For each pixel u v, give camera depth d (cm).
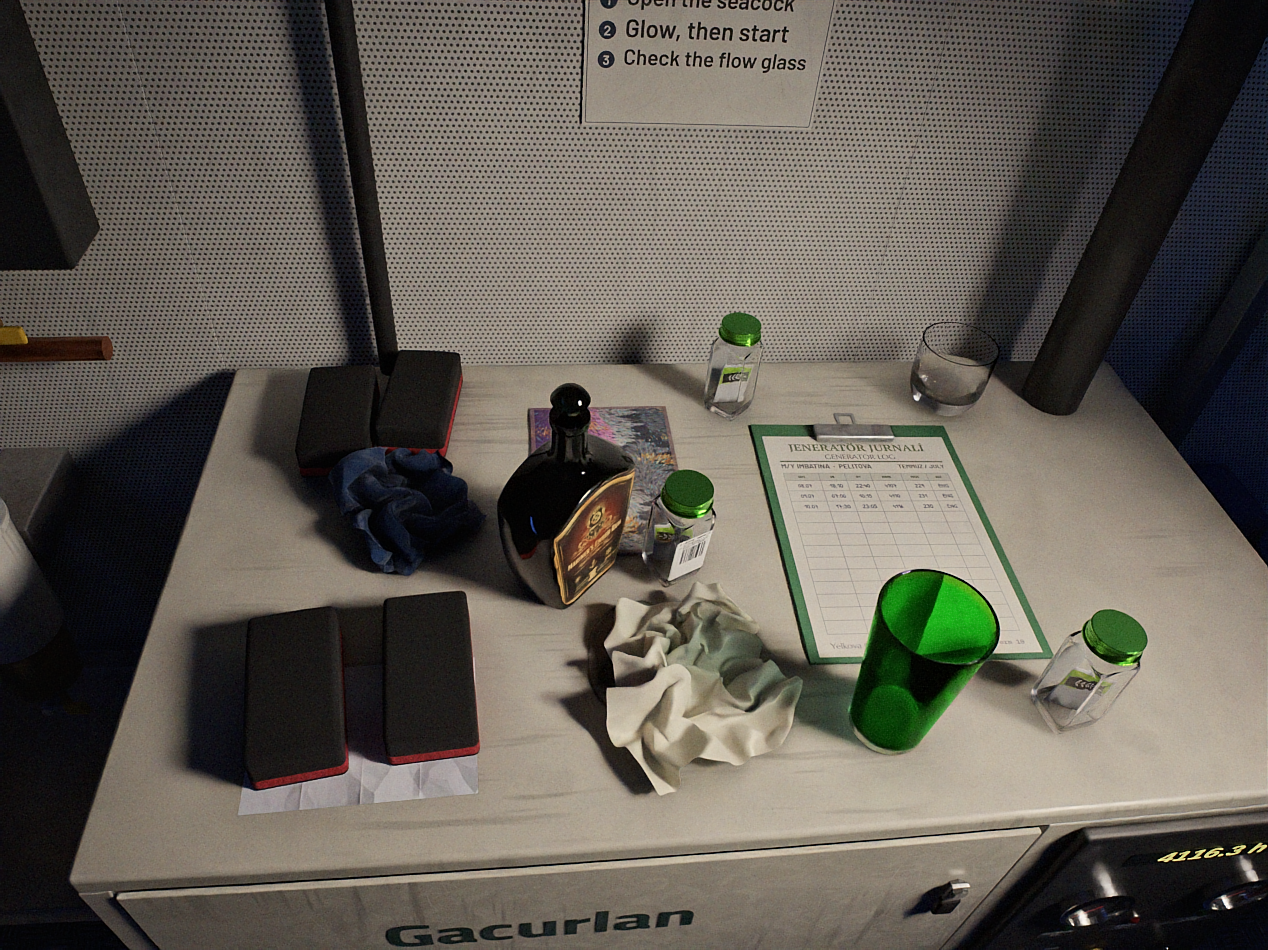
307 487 91.1
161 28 80.4
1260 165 101.3
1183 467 102.0
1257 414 130.1
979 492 96.8
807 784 70.9
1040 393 106.8
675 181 96.1
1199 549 92.5
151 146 87.7
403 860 64.8
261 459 93.6
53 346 95.6
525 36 84.3
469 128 89.8
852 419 104.1
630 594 83.7
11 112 75.7
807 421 103.6
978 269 107.7
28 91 78.2
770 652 79.9
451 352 101.7
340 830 65.9
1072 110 94.6
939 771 72.4
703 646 77.6
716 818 68.4
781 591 85.1
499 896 69.9
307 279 99.8
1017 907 82.7
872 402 107.0
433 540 85.8
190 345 104.1
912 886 77.5
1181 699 78.8
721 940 82.2
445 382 97.5
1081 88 93.0
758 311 108.9
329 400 94.6
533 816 67.7
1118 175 91.1
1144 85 93.4
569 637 79.8
